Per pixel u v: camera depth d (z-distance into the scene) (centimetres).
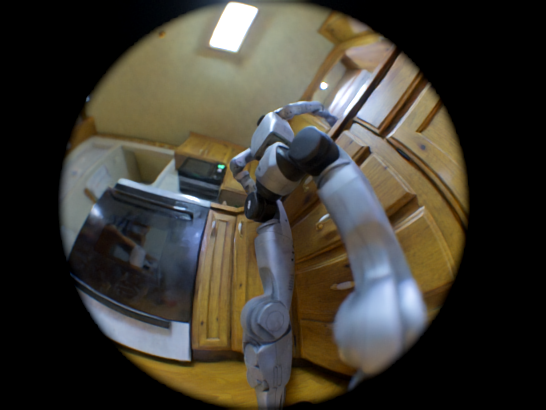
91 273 15.4
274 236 29.4
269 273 25.3
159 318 25.4
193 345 25.9
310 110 48.8
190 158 122.4
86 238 19.9
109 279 20.8
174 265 41.9
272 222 32.2
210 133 170.2
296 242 47.8
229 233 67.1
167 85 94.5
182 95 113.5
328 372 15.0
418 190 13.3
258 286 46.7
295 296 40.8
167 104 117.0
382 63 13.2
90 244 20.6
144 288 29.1
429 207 10.7
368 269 10.2
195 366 19.3
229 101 134.5
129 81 61.6
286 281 24.2
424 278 7.8
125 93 72.5
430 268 7.4
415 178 14.0
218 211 74.7
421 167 12.1
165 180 130.4
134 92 79.8
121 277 25.1
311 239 40.5
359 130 29.7
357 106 28.8
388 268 8.1
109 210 34.7
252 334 15.0
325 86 108.3
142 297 26.4
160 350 16.3
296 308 37.2
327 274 29.8
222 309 41.2
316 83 107.4
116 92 61.6
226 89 120.2
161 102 111.3
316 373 16.8
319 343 20.3
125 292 22.9
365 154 27.7
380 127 21.3
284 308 19.0
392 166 19.7
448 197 6.5
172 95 108.8
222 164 150.8
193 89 110.9
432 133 8.2
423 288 7.1
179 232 51.8
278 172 27.7
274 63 95.3
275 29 56.0
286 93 129.0
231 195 137.9
